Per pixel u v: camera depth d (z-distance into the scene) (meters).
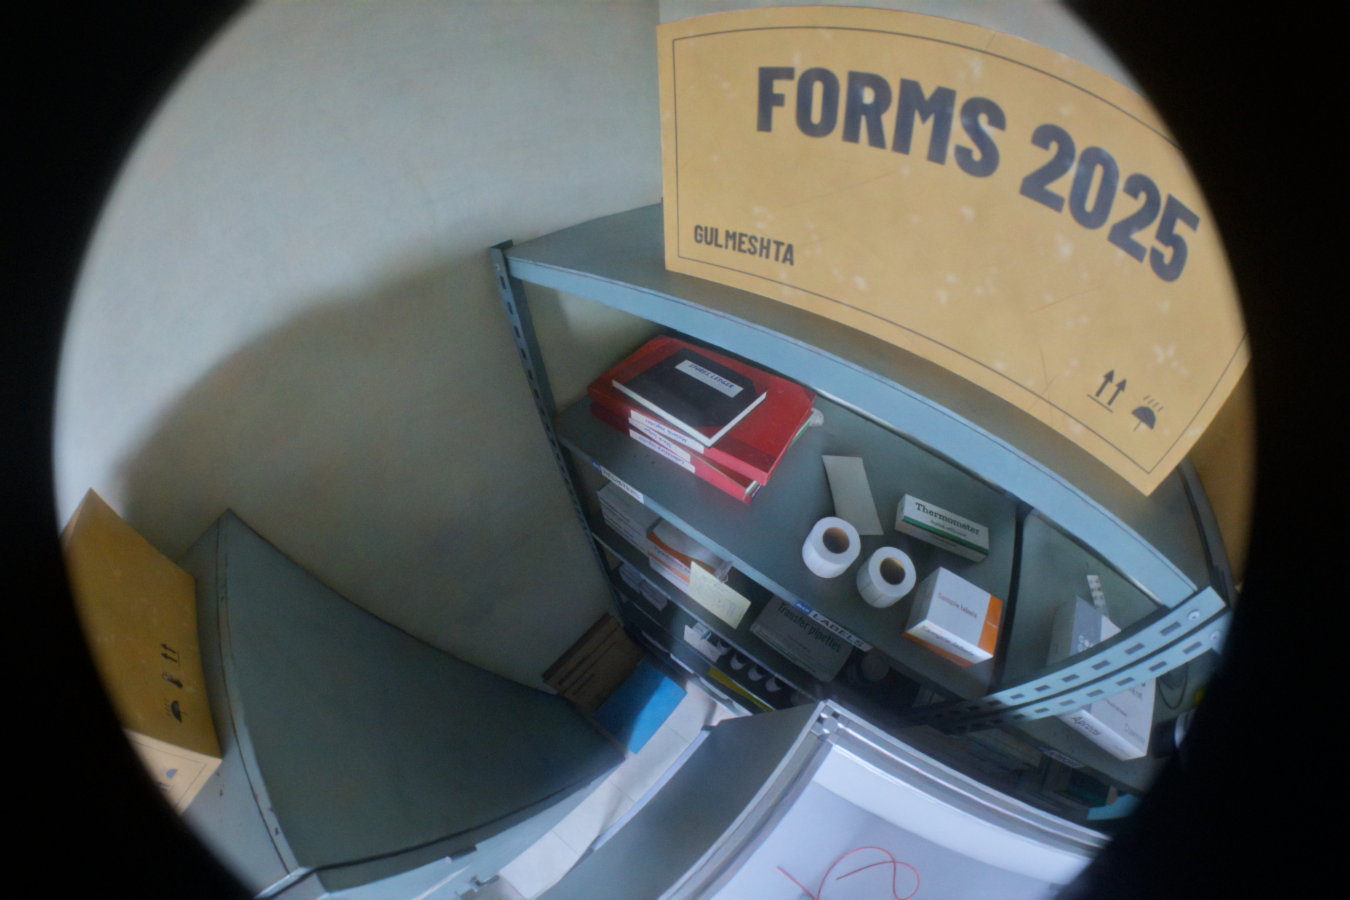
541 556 0.885
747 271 0.266
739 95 0.173
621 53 0.378
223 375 0.221
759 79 0.157
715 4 0.307
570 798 0.588
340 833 0.108
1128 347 0.092
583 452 0.604
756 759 0.298
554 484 0.800
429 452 0.513
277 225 0.210
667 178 0.253
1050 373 0.143
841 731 0.249
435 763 0.312
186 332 0.166
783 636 0.628
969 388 0.185
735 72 0.162
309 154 0.196
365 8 0.124
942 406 0.174
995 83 0.075
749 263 0.260
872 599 0.382
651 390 0.547
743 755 0.356
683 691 1.398
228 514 0.251
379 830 0.143
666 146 0.233
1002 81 0.071
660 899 0.150
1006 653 0.302
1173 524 0.083
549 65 0.326
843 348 0.215
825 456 0.560
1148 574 0.086
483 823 0.268
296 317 0.276
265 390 0.273
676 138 0.223
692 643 0.849
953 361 0.193
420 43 0.200
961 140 0.111
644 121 0.494
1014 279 0.135
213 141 0.099
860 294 0.216
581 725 1.276
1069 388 0.136
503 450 0.638
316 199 0.231
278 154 0.168
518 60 0.294
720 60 0.160
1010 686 0.242
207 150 0.099
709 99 0.186
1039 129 0.074
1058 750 0.178
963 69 0.081
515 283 0.473
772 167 0.198
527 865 0.919
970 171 0.119
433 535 0.583
